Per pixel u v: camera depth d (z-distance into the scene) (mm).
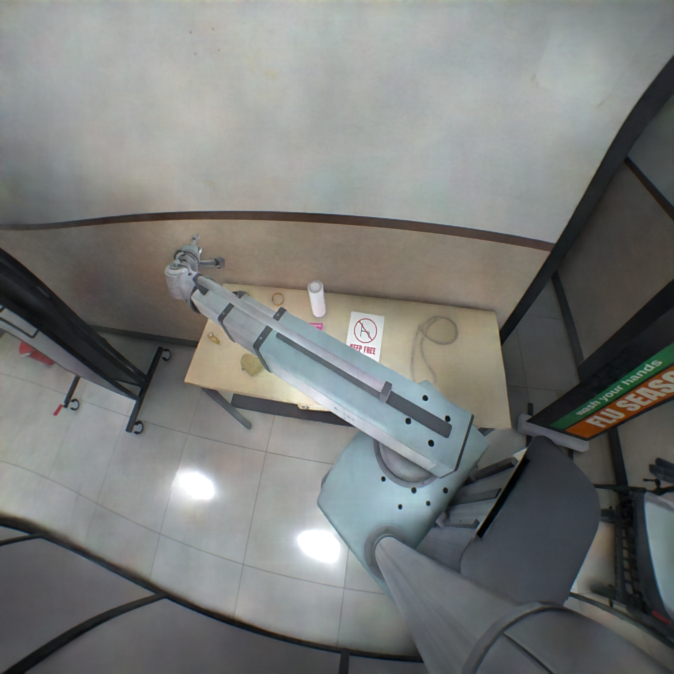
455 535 405
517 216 853
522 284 1086
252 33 548
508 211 846
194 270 696
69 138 768
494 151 707
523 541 327
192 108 707
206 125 751
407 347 1166
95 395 1865
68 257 1348
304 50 579
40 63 603
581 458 1565
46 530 1378
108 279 1485
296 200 947
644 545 845
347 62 594
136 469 1612
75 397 1854
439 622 103
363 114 695
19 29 561
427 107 653
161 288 1489
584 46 455
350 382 466
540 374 1871
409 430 425
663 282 1128
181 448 1689
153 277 1414
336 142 768
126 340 2106
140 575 1301
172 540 1417
